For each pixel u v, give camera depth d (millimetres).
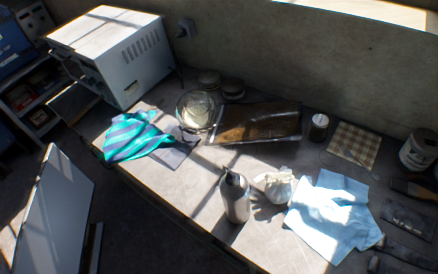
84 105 1128
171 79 1181
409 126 740
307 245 604
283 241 621
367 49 671
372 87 738
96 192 1784
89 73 966
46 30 1981
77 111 1104
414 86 649
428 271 491
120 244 1492
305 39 774
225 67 1105
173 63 1189
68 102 1162
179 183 782
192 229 1364
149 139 891
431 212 598
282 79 949
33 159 2089
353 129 839
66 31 1058
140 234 1528
